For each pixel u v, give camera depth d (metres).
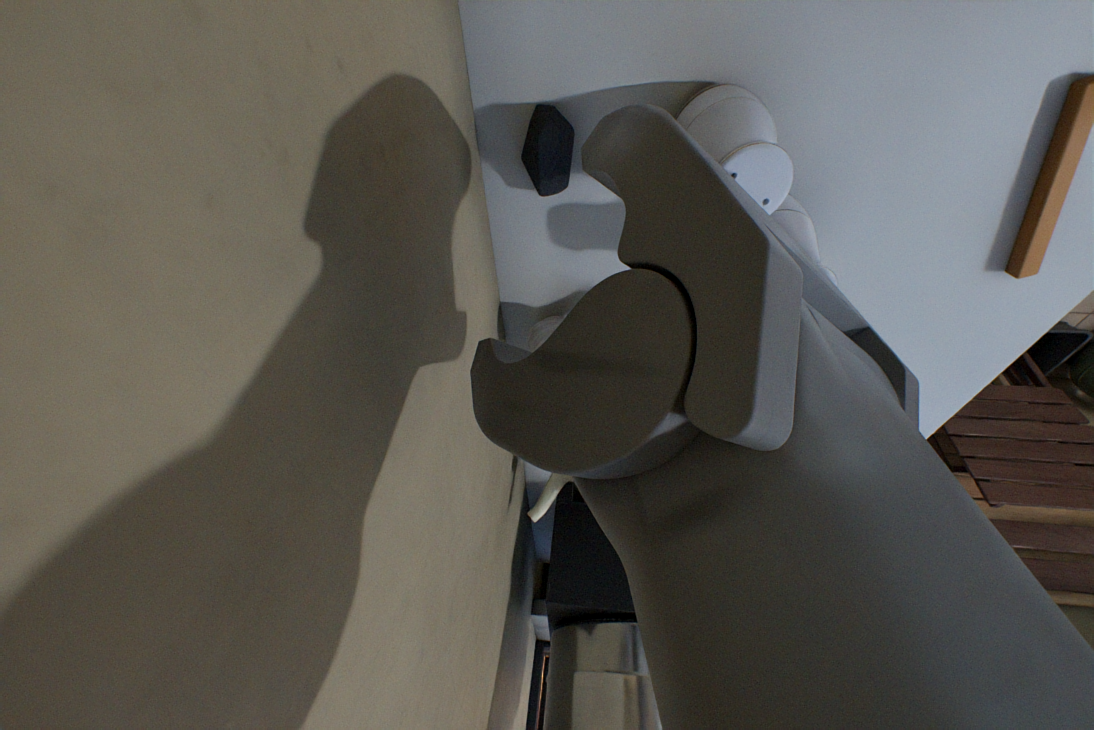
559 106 0.226
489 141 0.242
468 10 0.200
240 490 0.088
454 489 0.237
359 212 0.126
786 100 0.213
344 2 0.113
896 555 0.051
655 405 0.065
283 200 0.095
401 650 0.176
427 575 0.202
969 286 0.277
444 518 0.222
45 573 0.056
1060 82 0.197
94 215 0.060
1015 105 0.205
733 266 0.060
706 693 0.055
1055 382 1.307
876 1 0.183
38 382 0.055
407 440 0.170
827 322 0.079
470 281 0.245
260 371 0.092
